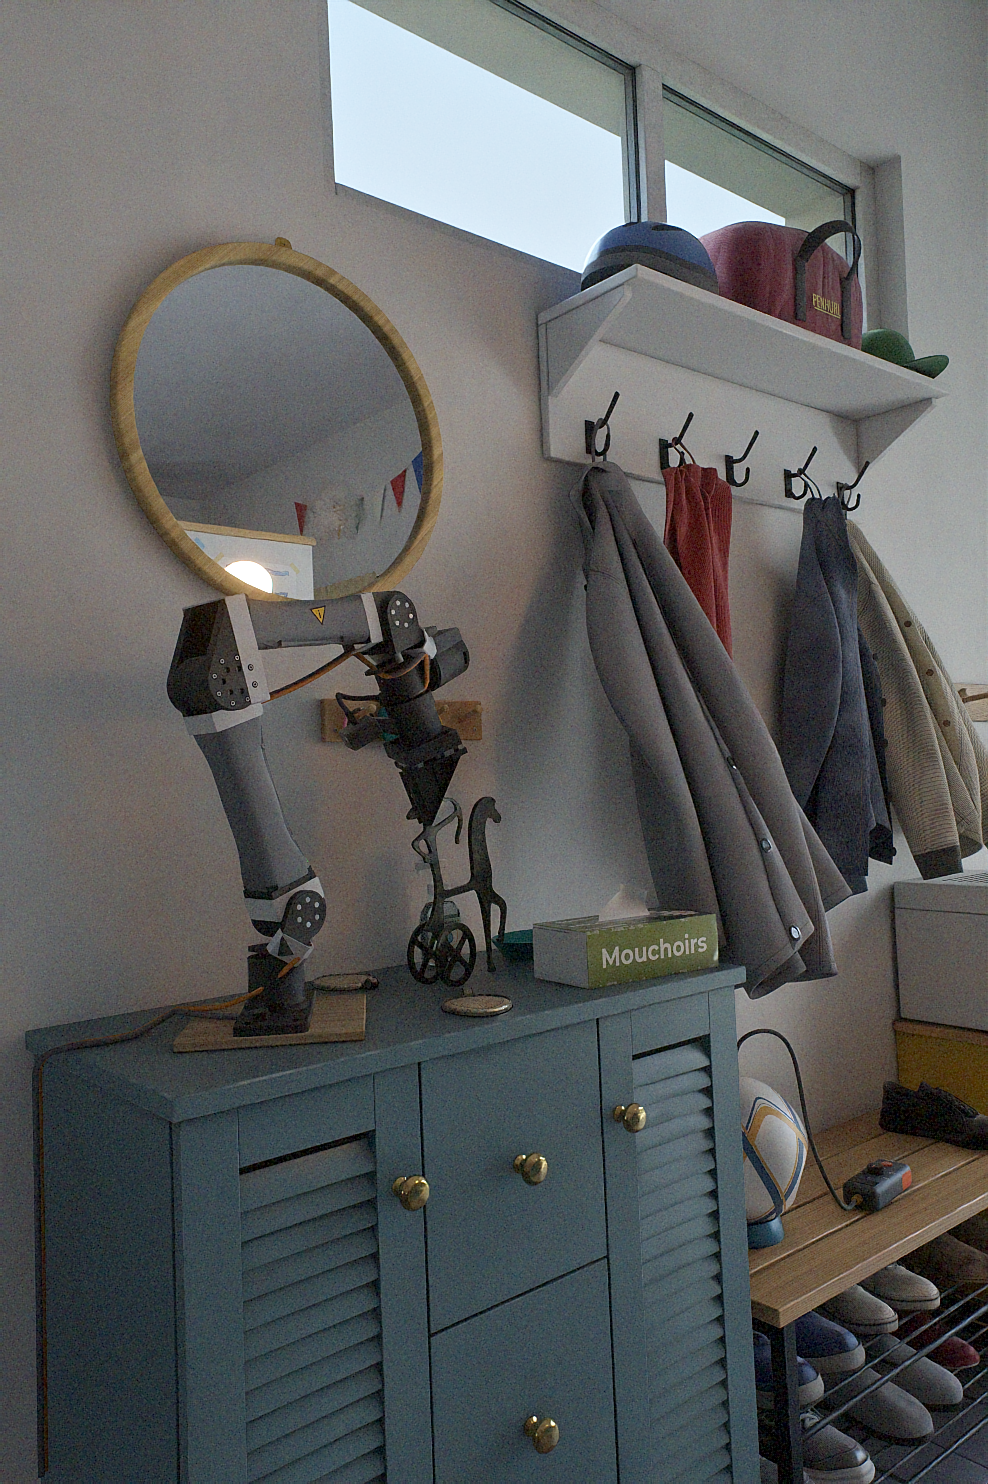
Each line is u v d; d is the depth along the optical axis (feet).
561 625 5.990
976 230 9.333
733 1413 4.641
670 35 7.073
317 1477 3.398
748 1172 5.373
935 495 8.685
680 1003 4.568
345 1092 3.517
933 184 8.894
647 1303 4.362
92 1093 3.663
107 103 4.498
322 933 4.933
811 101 7.836
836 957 7.496
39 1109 3.738
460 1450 3.734
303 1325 3.398
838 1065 7.442
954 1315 7.628
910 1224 5.692
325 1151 3.516
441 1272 3.721
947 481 8.818
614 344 6.267
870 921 7.786
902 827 7.027
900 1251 5.488
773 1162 5.369
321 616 4.094
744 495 6.983
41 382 4.265
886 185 8.675
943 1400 6.075
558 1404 4.024
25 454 4.212
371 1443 3.526
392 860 5.196
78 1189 3.764
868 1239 5.531
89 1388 3.690
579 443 6.049
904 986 7.851
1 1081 4.043
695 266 5.738
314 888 4.000
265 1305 3.328
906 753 7.013
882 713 6.962
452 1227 3.760
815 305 6.477
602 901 6.083
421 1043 3.667
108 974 4.310
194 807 4.573
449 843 5.419
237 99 4.881
